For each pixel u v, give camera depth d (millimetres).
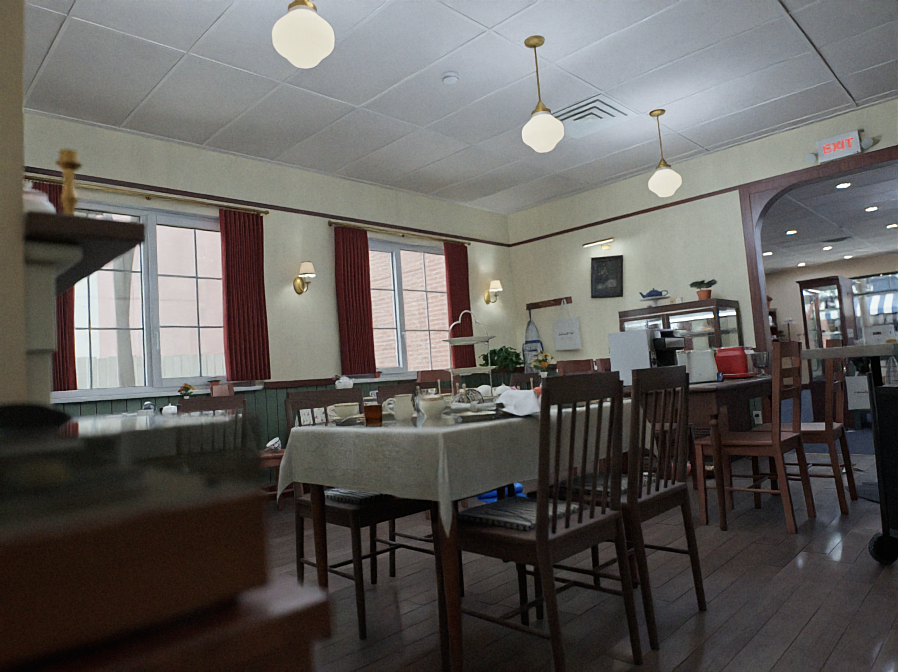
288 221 5237
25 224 876
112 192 4233
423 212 6417
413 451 1712
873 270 12874
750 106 4659
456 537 1699
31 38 3104
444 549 1688
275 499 4879
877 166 4799
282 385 5022
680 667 1729
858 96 4565
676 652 1823
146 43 3254
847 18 3456
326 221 5522
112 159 4252
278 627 471
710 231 5688
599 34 3506
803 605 2078
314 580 2775
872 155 4739
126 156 4323
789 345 3068
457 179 5977
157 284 4449
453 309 6451
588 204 6628
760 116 4864
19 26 901
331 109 4248
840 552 2588
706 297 5402
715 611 2099
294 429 2176
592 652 1871
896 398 2281
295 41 2270
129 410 4176
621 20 3372
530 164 5667
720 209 5620
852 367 6433
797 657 1721
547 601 1547
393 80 3898
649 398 3376
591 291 6557
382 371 5880
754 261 5395
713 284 5671
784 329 14162
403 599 2457
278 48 2331
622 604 2235
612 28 3450
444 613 1826
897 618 1902
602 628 2040
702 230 5742
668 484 2149
